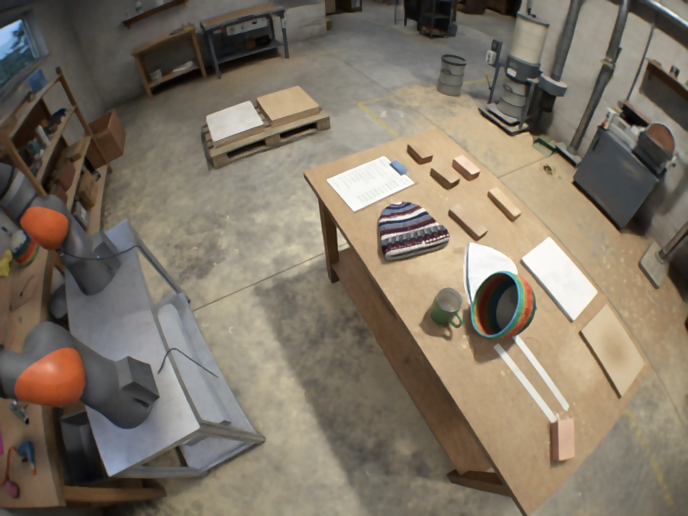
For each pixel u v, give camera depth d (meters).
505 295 0.900
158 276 2.069
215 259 2.140
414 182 1.267
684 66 1.073
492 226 1.125
